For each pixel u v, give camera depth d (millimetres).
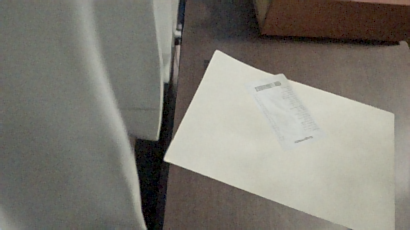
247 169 420
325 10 531
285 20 542
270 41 572
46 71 117
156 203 1231
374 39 591
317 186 418
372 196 418
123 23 262
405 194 425
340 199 410
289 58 552
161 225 1237
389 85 540
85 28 105
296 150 446
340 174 431
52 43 105
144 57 298
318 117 483
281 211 393
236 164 423
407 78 556
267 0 536
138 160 588
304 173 426
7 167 155
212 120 459
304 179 421
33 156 165
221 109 472
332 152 450
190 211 381
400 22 561
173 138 436
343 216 398
